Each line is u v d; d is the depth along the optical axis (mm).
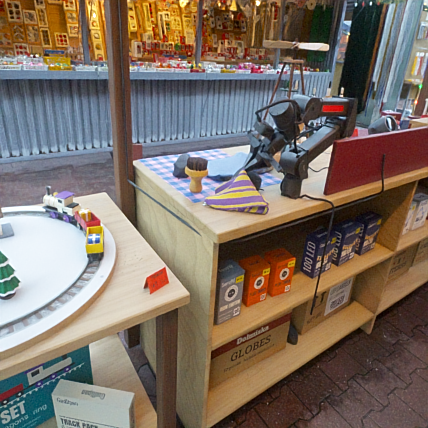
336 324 1646
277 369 1393
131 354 1580
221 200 960
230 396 1273
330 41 6328
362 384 1511
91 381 1130
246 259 1192
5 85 3540
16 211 1063
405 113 6841
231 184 1015
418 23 5721
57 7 5605
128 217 1317
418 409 1419
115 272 844
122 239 986
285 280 1241
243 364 1359
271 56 8823
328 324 1642
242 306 1187
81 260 850
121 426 973
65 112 3961
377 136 1152
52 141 3990
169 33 6670
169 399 920
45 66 3468
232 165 1269
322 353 1652
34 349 624
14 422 985
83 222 934
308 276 1368
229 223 891
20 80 3612
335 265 1452
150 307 740
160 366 872
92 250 834
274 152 963
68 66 3582
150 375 1487
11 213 1061
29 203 2923
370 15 6153
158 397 935
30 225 990
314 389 1474
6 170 3586
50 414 1062
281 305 1204
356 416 1375
